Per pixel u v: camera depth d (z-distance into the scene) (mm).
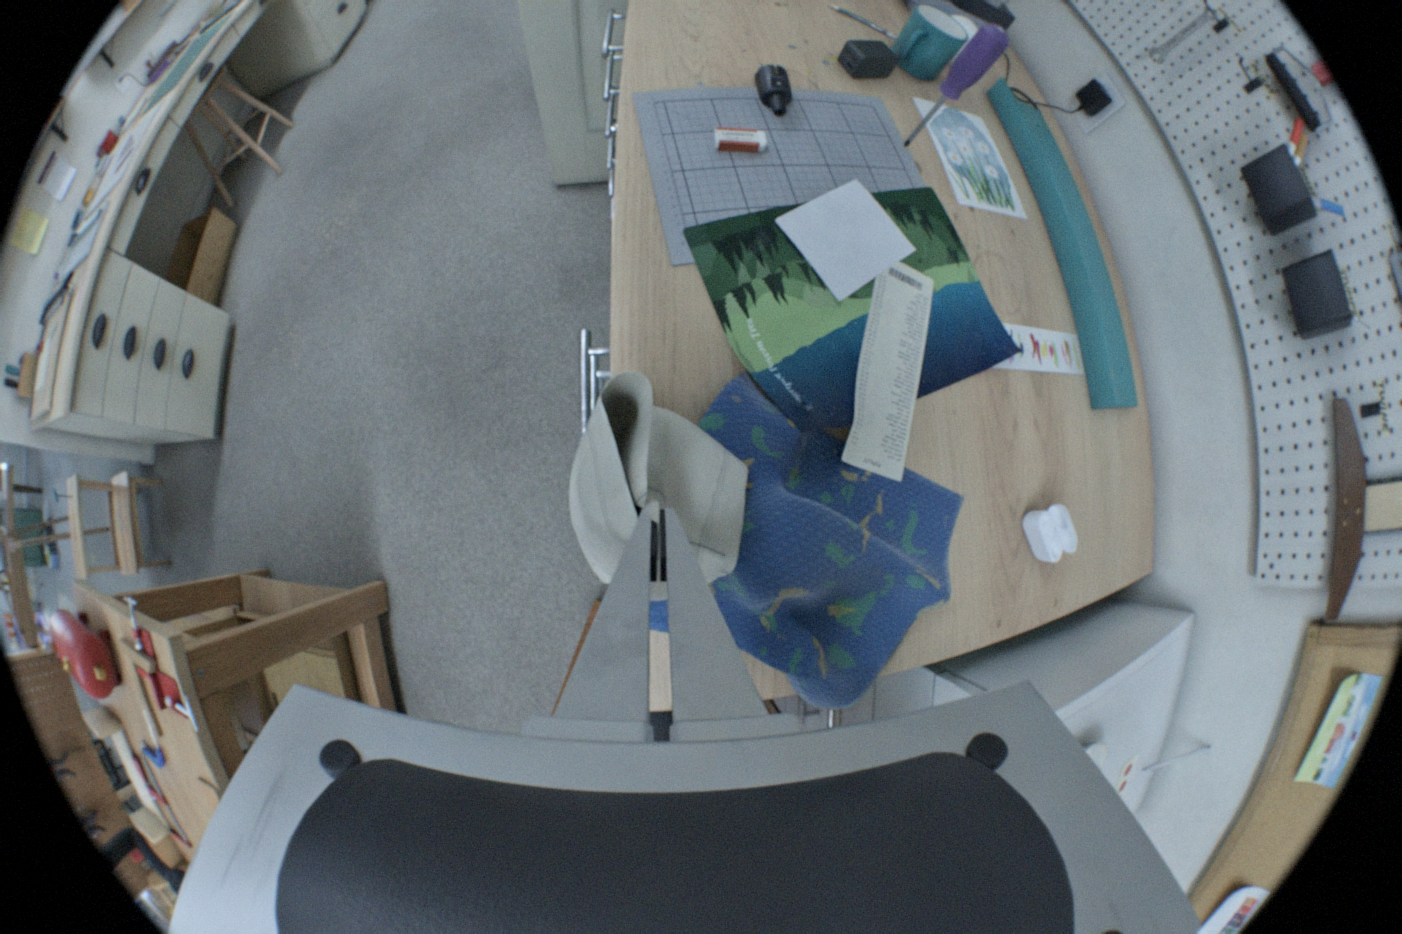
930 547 371
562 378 1223
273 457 1058
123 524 668
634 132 377
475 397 1184
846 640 353
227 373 1041
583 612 1168
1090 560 406
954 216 420
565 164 1171
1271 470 222
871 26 448
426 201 1212
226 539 987
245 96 768
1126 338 456
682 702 77
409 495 1129
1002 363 406
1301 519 165
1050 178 411
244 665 461
